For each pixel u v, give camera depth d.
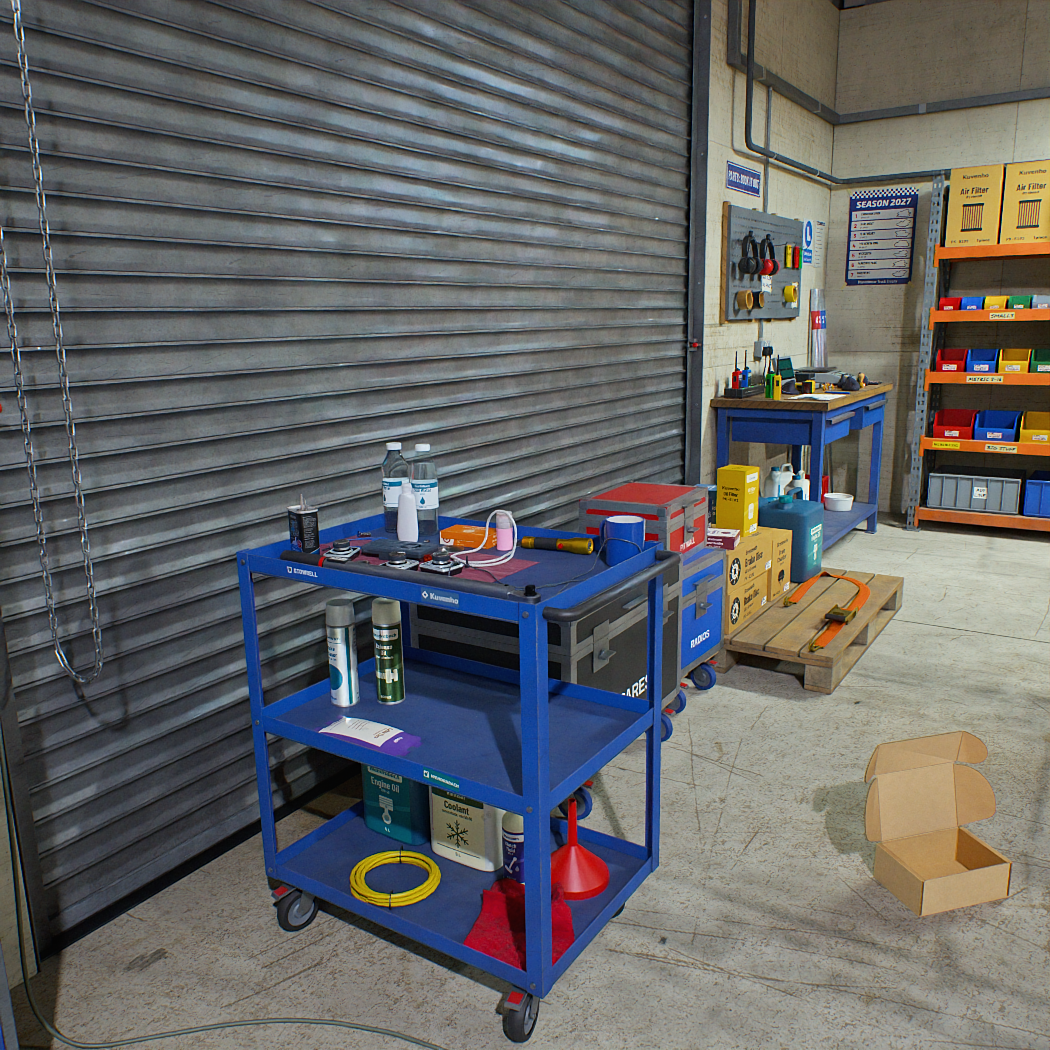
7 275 1.707
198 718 2.352
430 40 2.822
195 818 2.394
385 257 2.755
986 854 2.212
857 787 2.684
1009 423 5.709
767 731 3.055
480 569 1.870
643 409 4.305
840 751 2.905
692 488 3.316
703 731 3.065
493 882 2.043
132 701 2.200
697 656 3.233
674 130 4.285
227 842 2.456
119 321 2.069
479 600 1.593
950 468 6.003
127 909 2.184
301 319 2.515
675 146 4.321
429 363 2.987
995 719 3.109
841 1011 1.827
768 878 2.261
